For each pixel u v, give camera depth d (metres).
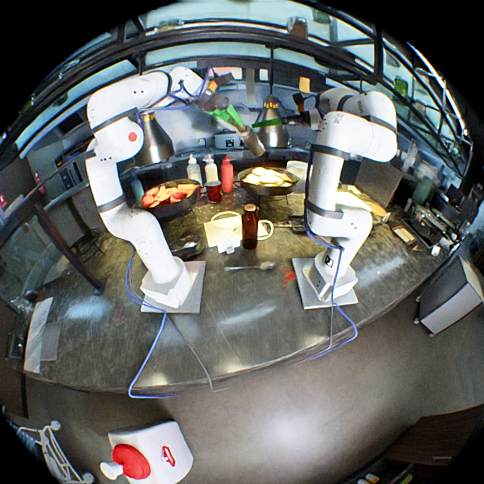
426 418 0.453
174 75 0.161
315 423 0.841
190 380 0.349
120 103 0.115
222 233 0.694
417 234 0.770
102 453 0.449
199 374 0.360
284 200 0.892
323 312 0.466
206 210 0.821
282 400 0.984
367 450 0.573
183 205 0.635
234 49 0.311
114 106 0.110
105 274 0.558
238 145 2.077
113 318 0.440
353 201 0.947
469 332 0.912
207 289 0.520
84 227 0.668
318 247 0.644
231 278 0.547
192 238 0.669
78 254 0.651
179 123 1.828
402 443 0.415
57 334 0.356
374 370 1.040
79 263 0.396
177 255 0.608
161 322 0.445
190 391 1.017
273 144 0.548
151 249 0.344
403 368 0.982
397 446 0.425
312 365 1.142
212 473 0.582
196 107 1.688
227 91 1.572
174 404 0.937
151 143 0.417
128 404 0.866
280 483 0.514
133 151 0.200
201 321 0.453
